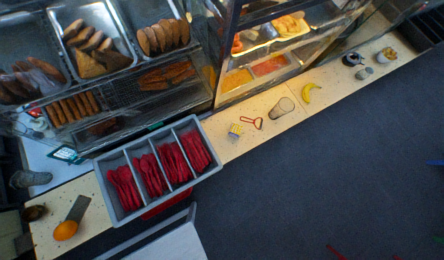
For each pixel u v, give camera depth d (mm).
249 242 1442
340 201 1629
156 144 755
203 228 1441
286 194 1598
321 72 1022
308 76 1003
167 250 785
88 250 1314
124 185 700
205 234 1428
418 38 1110
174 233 809
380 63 1095
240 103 900
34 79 379
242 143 831
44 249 625
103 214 679
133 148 724
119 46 464
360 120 1942
